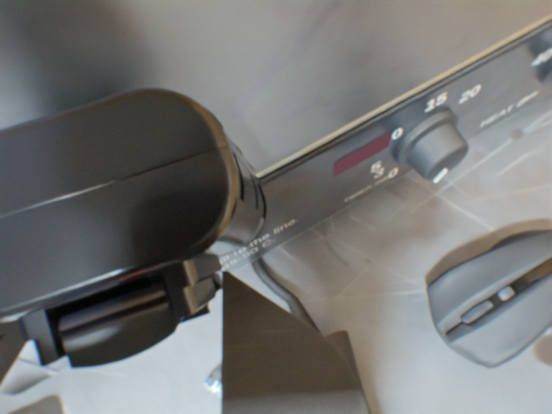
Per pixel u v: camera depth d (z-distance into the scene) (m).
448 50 0.251
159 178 0.096
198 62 0.169
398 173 0.342
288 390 0.074
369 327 0.338
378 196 0.377
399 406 0.318
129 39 0.149
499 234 0.361
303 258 0.359
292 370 0.080
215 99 0.188
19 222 0.096
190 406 0.323
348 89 0.230
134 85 0.163
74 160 0.096
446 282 0.321
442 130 0.297
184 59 0.165
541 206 0.369
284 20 0.175
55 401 0.328
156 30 0.151
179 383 0.328
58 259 0.095
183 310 0.096
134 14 0.143
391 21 0.208
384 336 0.335
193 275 0.097
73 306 0.107
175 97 0.097
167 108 0.097
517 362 0.327
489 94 0.315
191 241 0.095
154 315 0.097
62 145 0.096
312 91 0.216
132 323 0.097
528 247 0.319
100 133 0.096
